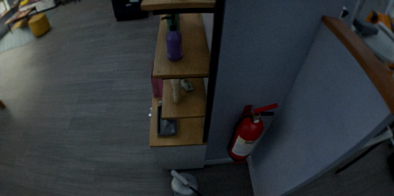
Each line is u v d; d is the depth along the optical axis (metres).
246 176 1.581
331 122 0.621
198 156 1.353
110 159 1.625
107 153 1.661
